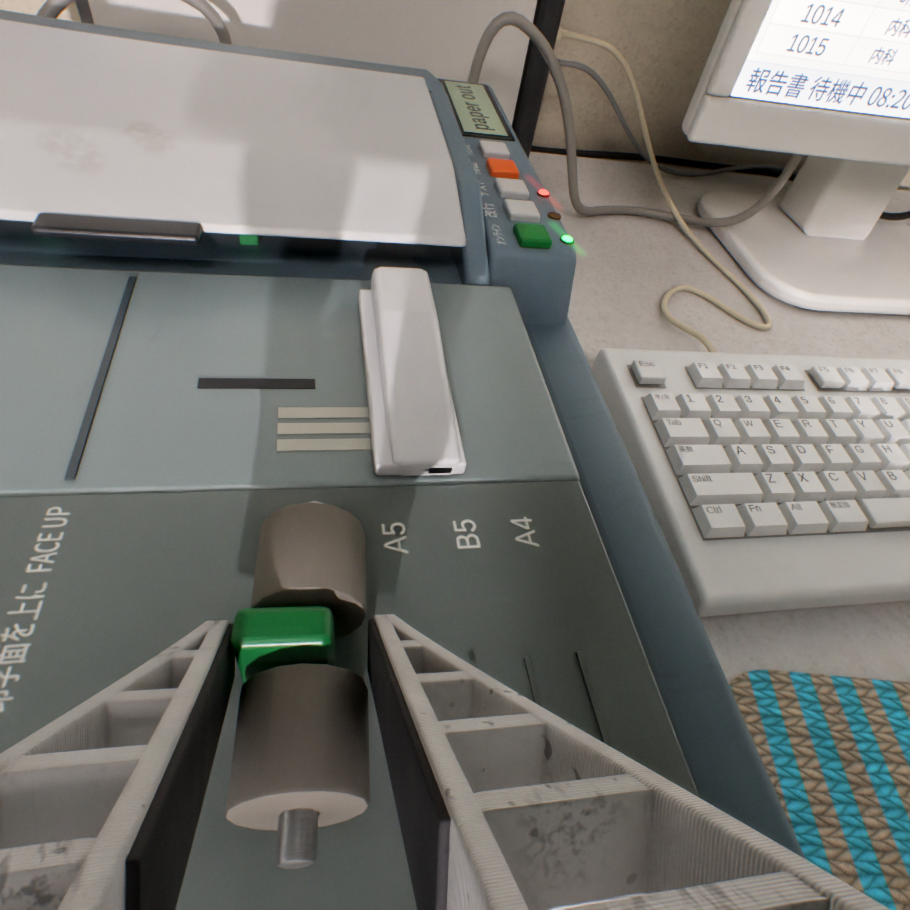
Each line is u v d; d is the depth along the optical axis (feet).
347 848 0.337
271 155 0.696
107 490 0.474
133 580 0.425
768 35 1.183
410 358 0.578
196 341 0.598
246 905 0.313
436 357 0.584
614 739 0.402
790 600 0.894
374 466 0.516
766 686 0.835
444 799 0.189
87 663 0.382
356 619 0.394
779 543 0.944
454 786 0.193
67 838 0.201
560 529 0.517
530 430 0.592
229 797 0.299
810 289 1.518
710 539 0.924
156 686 0.288
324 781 0.293
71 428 0.505
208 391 0.557
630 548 0.591
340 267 0.737
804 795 0.747
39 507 0.453
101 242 0.700
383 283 0.635
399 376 0.563
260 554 0.392
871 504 1.002
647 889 0.197
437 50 1.407
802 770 0.767
